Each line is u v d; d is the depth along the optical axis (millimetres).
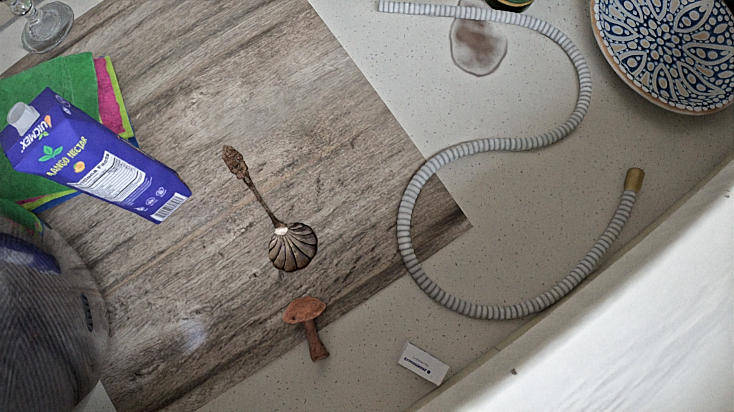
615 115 379
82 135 224
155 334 342
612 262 337
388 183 364
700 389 139
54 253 253
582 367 141
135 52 390
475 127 376
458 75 385
